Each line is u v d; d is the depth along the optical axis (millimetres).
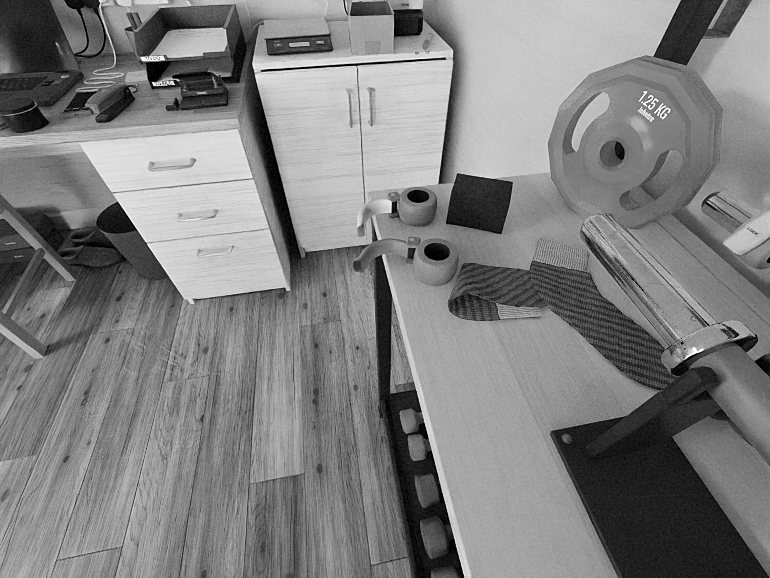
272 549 937
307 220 1483
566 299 401
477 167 1237
